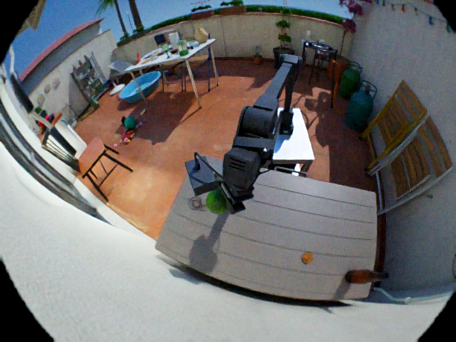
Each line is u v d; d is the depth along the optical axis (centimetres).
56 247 12.0
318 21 170.0
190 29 248.3
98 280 15.1
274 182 68.3
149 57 171.9
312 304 44.5
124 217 121.2
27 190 13.3
